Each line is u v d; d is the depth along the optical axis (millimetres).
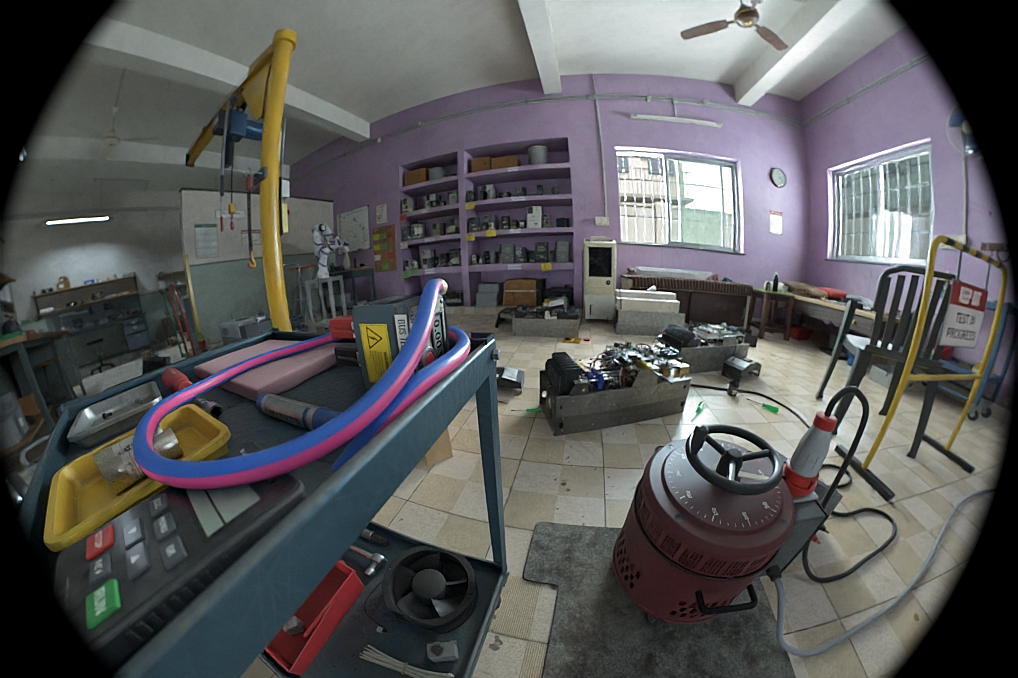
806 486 272
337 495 86
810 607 213
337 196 3884
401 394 153
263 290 2932
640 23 1400
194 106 1363
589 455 949
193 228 1808
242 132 1292
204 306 2099
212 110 1597
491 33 1762
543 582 485
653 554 329
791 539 257
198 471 68
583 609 404
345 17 1210
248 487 80
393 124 3268
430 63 2177
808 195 1968
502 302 4022
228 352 322
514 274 4005
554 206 3552
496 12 1465
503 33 1767
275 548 55
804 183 1941
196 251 1901
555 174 3228
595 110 2573
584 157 2821
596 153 2764
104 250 1698
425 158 3330
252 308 2785
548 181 3468
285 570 56
